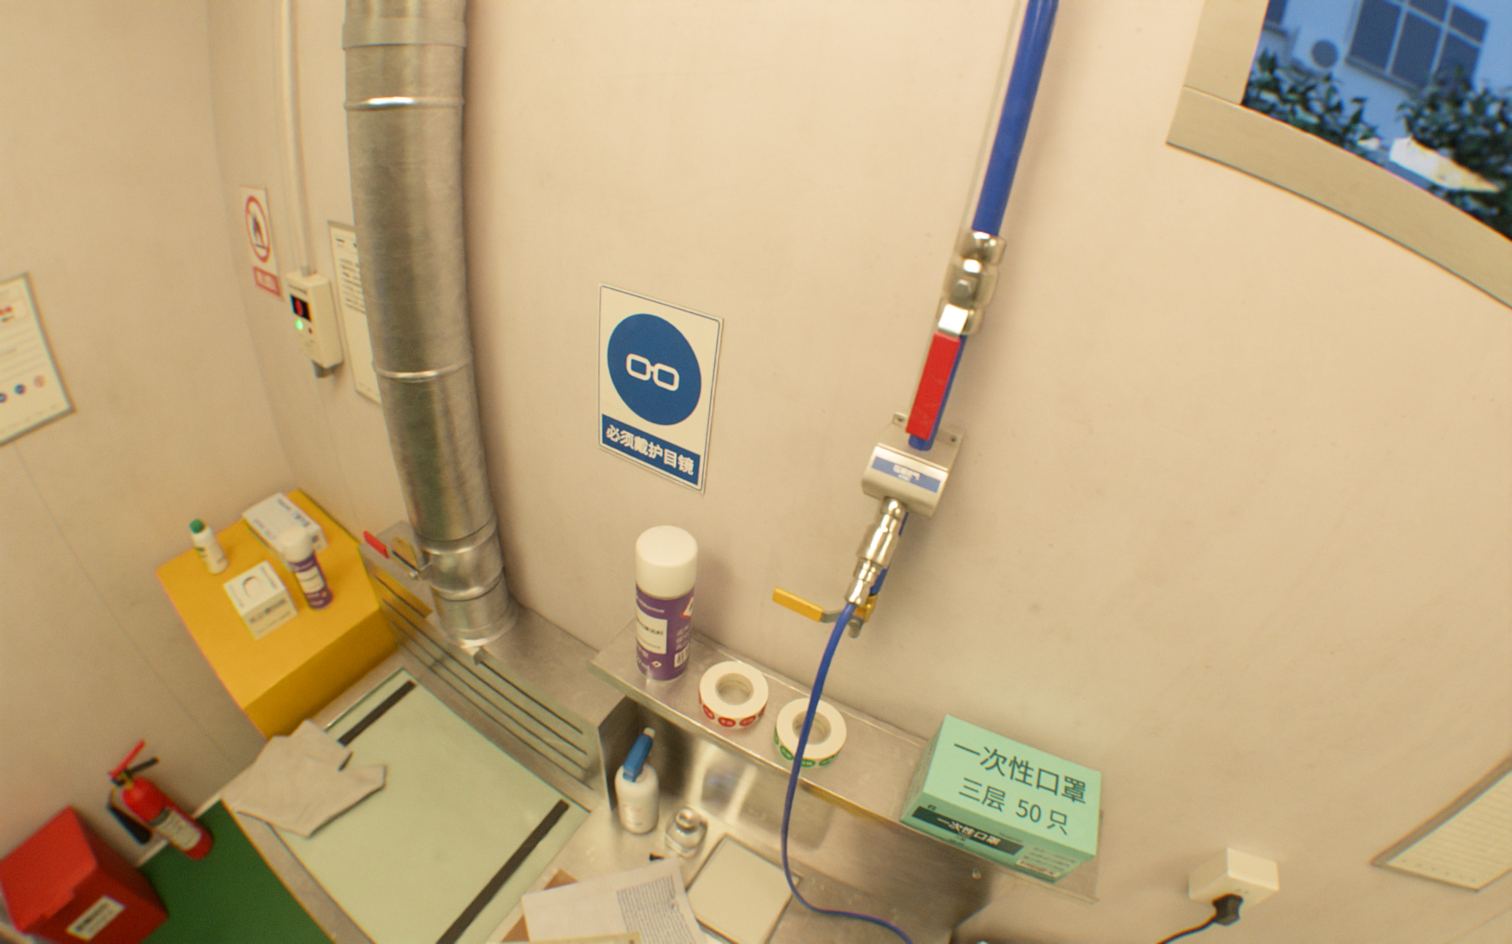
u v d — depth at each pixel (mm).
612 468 676
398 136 453
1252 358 341
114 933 719
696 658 700
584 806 941
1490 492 275
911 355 459
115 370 821
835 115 398
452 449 668
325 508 1294
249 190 845
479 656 840
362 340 819
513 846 856
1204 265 332
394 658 1100
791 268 470
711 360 543
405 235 509
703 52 413
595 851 873
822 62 382
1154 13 275
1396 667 360
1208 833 531
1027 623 521
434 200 512
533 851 858
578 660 862
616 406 625
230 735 1290
